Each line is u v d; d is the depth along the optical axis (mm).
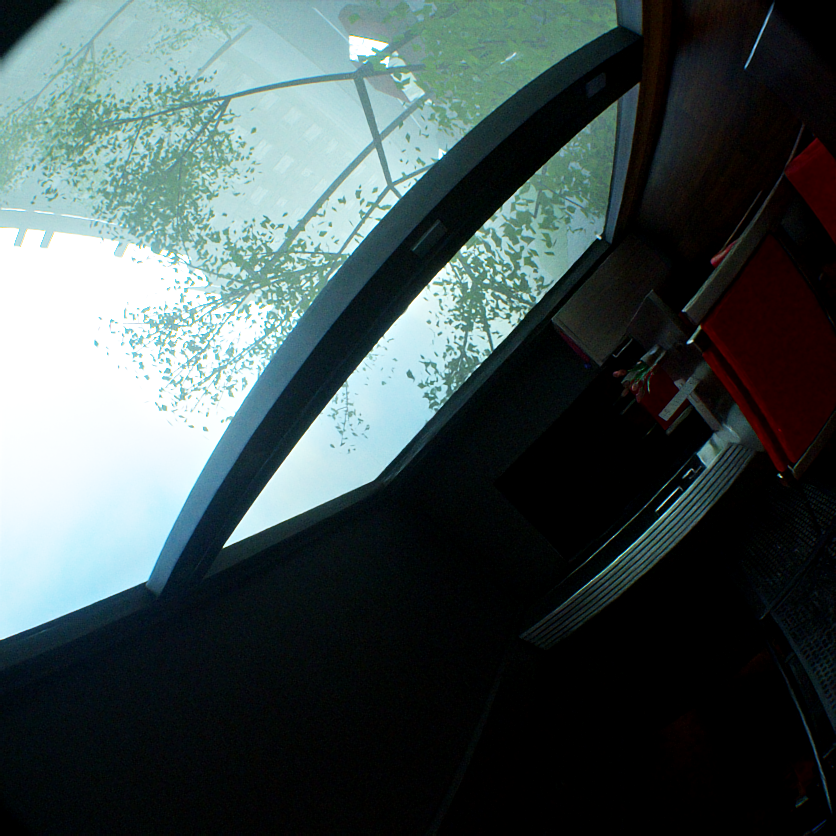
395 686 1963
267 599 1874
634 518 3006
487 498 3580
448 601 2941
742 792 2954
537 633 2948
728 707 4123
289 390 966
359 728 1588
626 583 2819
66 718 646
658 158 1311
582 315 2387
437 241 919
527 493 5072
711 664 2933
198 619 1491
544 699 2664
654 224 1967
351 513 2820
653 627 3112
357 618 2208
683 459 2992
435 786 1496
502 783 1629
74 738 608
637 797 1945
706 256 1711
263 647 1631
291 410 1054
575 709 2781
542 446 4959
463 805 1378
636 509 3167
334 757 1364
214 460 1043
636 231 2204
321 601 2125
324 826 1000
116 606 1100
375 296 926
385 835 1091
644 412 4400
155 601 1254
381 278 881
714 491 2489
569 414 4816
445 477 3682
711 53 420
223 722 1177
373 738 1582
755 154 699
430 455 3487
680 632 3017
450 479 3669
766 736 3216
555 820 1561
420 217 801
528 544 3500
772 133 519
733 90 505
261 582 1930
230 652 1483
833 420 470
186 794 777
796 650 1109
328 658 1840
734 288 522
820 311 435
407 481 3679
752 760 3004
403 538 3197
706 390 1295
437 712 1975
